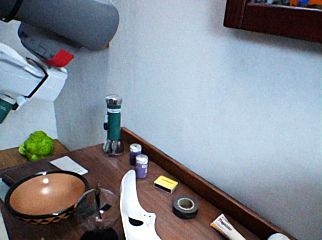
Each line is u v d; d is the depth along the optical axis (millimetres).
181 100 633
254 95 487
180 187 652
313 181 449
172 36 598
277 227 508
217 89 545
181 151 683
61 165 654
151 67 682
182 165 667
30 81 505
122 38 740
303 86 419
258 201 545
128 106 812
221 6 488
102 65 860
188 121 634
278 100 456
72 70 1040
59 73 570
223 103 544
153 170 704
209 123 587
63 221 492
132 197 507
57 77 556
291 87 434
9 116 1180
